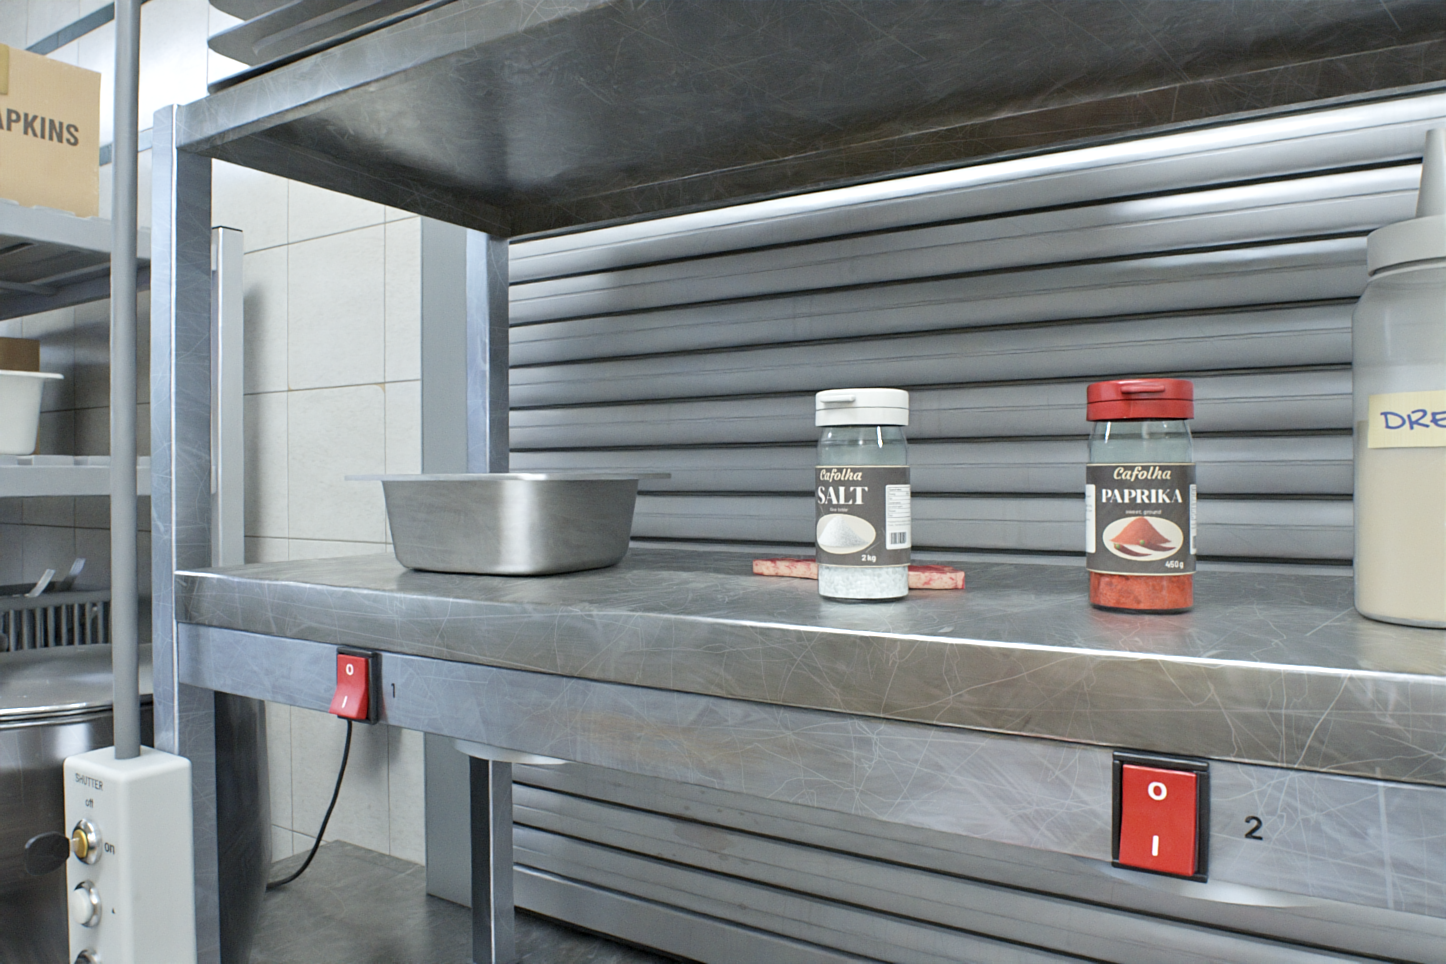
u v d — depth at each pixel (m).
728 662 0.435
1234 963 0.695
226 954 0.794
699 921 0.930
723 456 0.918
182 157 0.674
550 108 0.681
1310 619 0.417
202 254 0.687
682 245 0.942
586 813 1.005
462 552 0.624
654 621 0.456
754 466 0.901
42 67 1.167
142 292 1.524
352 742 1.260
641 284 0.968
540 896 1.035
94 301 1.487
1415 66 0.569
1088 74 0.624
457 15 0.523
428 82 0.632
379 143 0.748
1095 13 0.539
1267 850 0.326
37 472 1.085
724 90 0.651
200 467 0.685
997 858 0.786
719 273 0.920
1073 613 0.444
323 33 0.629
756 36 0.570
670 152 0.777
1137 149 0.728
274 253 1.344
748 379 0.903
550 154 0.780
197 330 0.684
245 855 0.806
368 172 0.805
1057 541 0.761
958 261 0.801
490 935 0.926
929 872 0.822
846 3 0.529
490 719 0.513
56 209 1.129
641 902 0.967
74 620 1.333
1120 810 0.348
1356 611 0.439
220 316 1.268
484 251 0.926
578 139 0.745
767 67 0.614
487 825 0.927
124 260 0.648
